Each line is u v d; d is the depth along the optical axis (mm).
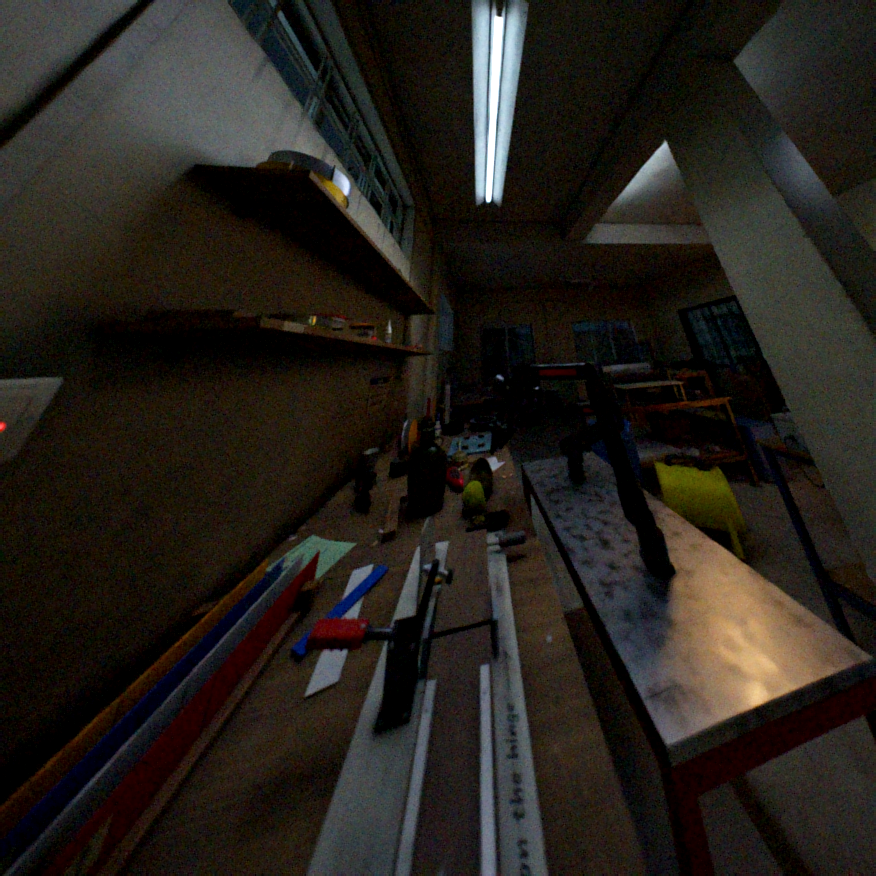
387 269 932
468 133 1850
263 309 580
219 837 229
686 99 1275
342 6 965
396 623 318
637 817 474
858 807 644
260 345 560
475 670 300
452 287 4817
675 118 1345
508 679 304
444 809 212
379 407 1220
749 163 989
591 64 1475
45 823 223
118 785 244
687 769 287
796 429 1094
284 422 637
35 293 289
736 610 428
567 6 1228
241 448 524
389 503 707
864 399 714
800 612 421
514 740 258
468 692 281
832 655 364
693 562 525
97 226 335
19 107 283
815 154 2346
